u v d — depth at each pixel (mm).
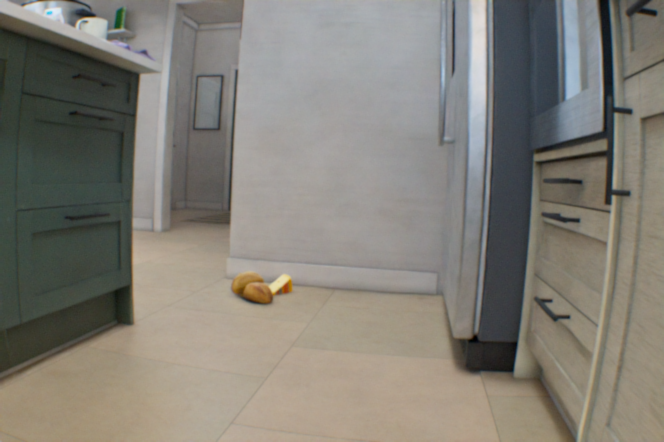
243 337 1756
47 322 1365
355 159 2614
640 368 640
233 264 2726
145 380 1293
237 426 1092
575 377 957
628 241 726
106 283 1597
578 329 960
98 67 1462
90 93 1449
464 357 1541
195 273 2818
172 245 3811
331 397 1294
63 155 1345
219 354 1563
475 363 1493
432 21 2515
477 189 1460
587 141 992
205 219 6000
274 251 2703
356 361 1579
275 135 2668
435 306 2336
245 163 2700
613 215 774
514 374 1440
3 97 1058
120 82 1615
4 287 1102
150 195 4583
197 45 7450
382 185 2601
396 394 1326
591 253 947
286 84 2645
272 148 2674
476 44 1435
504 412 1200
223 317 1987
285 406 1222
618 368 713
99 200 1540
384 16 2550
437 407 1242
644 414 598
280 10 2628
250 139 2689
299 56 2627
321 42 2606
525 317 1425
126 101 1668
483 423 1143
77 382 1209
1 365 1146
